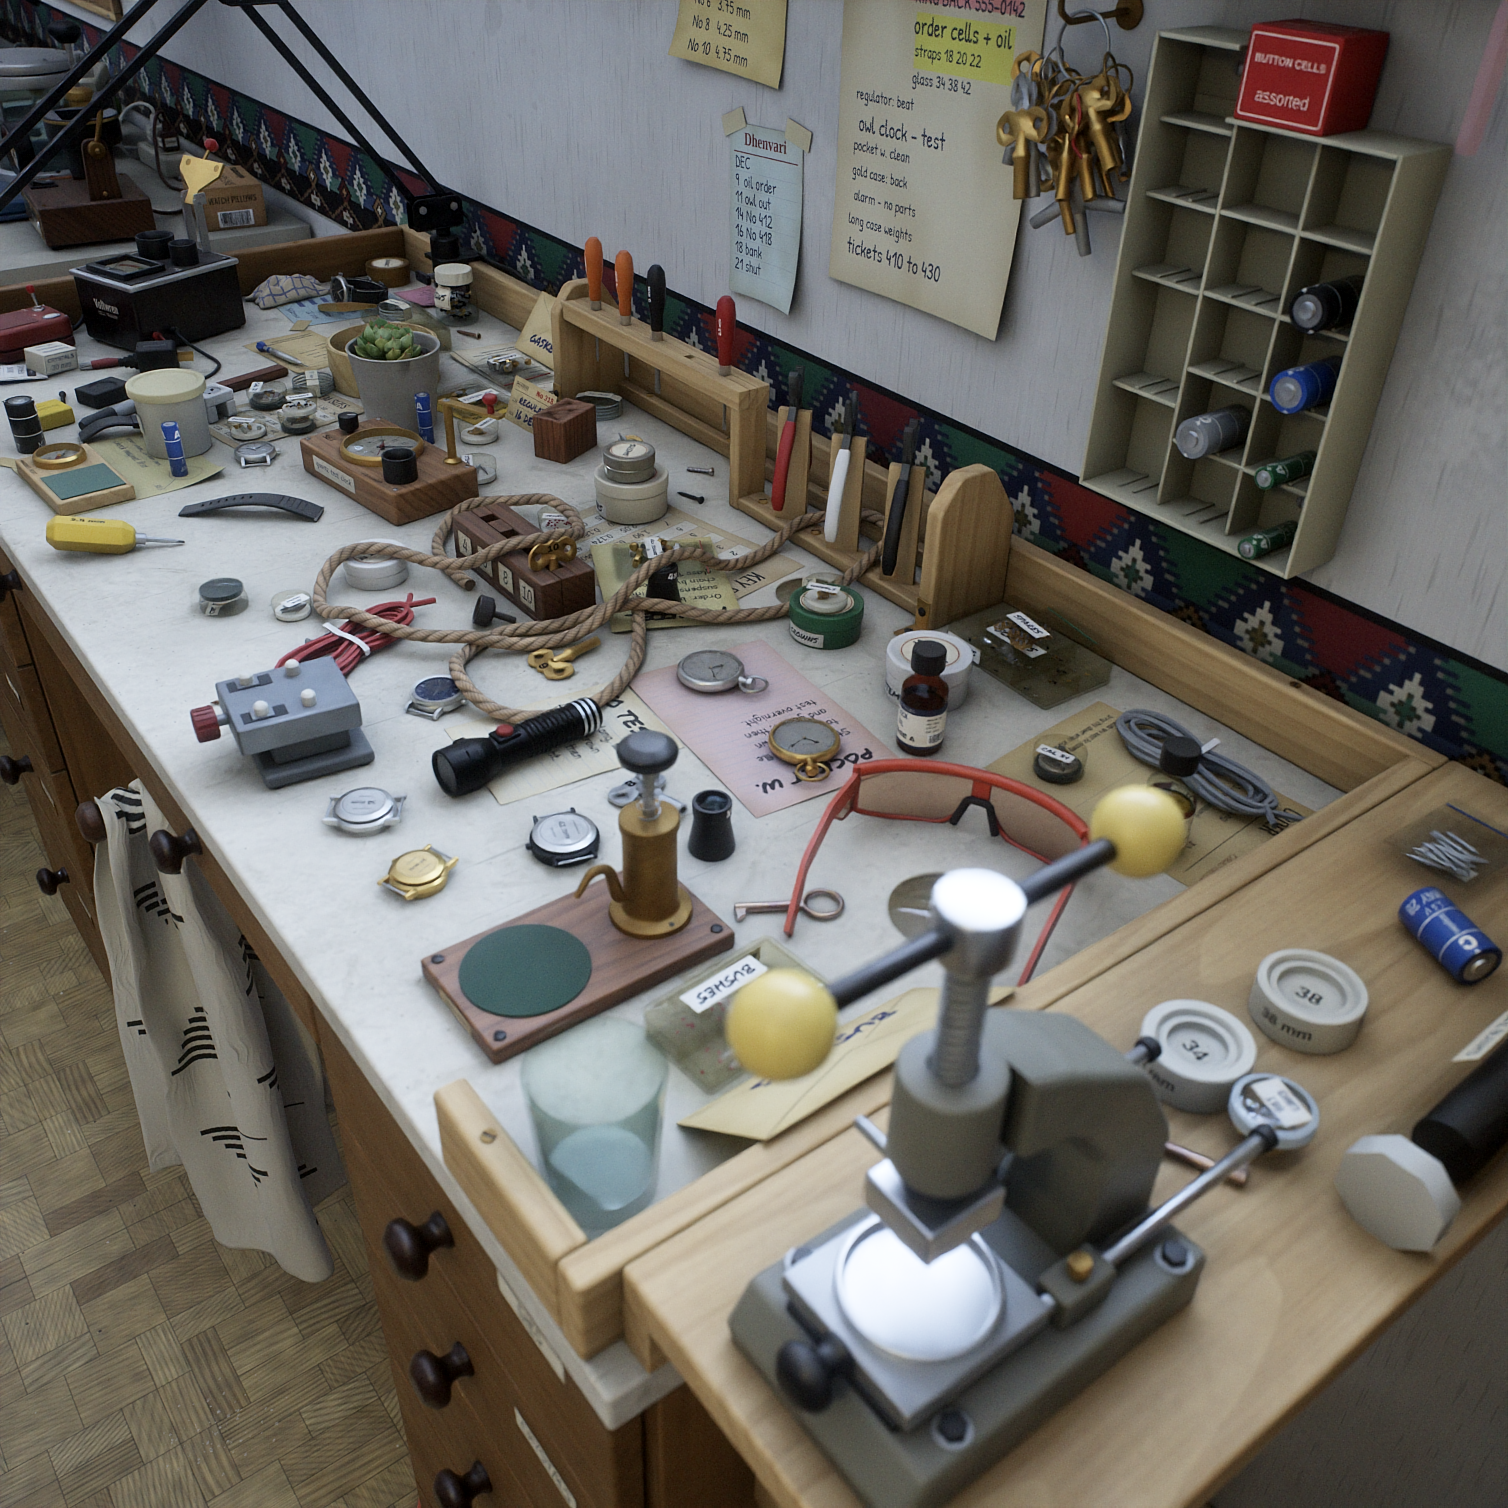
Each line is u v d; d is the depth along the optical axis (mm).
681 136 1331
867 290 1195
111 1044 1939
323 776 927
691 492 1303
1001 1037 466
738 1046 367
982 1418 491
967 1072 439
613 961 773
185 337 1578
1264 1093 624
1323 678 959
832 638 1071
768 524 1242
